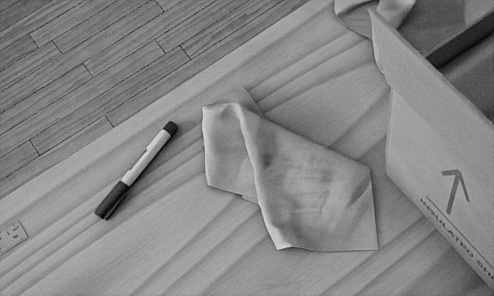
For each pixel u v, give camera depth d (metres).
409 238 0.866
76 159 0.961
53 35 2.181
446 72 0.759
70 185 0.946
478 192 0.712
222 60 1.000
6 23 2.219
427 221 0.872
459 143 0.652
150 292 0.875
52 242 0.916
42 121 2.061
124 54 2.125
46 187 0.949
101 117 2.045
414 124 0.746
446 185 0.766
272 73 0.982
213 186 0.914
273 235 0.879
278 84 0.974
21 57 2.160
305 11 1.018
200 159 0.941
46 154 2.015
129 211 0.922
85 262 0.900
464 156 0.667
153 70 2.090
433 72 0.579
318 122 0.943
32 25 2.205
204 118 0.950
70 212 0.930
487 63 0.775
